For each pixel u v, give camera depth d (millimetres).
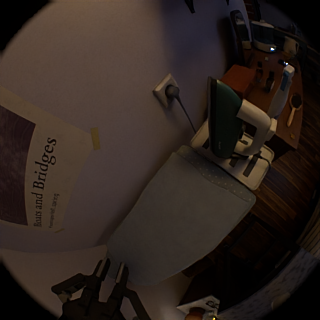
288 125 213
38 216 191
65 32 58
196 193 346
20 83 54
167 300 380
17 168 112
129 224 440
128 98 248
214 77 408
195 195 345
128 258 383
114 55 158
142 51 186
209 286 405
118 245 434
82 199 314
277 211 612
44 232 225
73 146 215
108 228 548
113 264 410
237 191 280
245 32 197
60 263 272
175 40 203
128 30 130
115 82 202
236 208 263
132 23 119
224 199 293
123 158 350
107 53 147
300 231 320
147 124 338
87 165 270
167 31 172
